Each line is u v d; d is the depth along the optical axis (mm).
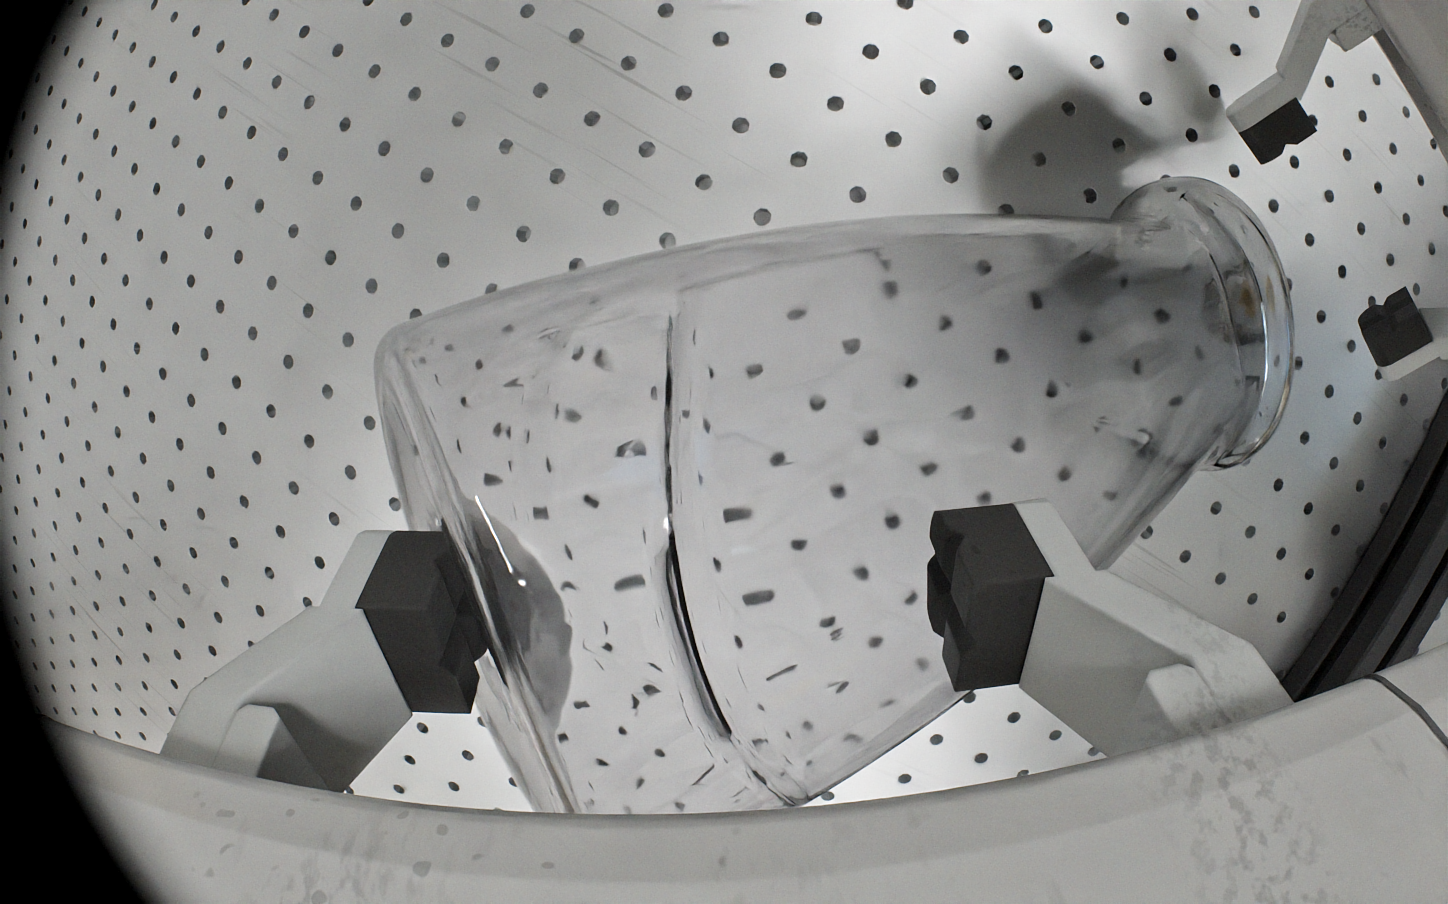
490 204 267
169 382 262
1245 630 321
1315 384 306
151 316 256
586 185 270
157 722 284
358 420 274
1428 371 312
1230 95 284
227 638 282
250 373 266
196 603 278
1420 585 284
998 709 315
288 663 60
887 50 271
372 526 281
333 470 276
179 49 238
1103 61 278
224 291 260
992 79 276
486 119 262
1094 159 283
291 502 276
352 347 270
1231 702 61
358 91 254
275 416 270
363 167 260
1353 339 305
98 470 262
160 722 284
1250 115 152
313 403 271
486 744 299
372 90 255
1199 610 316
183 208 255
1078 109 280
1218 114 284
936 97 275
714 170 273
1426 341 154
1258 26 280
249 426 269
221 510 273
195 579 276
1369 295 302
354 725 69
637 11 261
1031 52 275
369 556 78
